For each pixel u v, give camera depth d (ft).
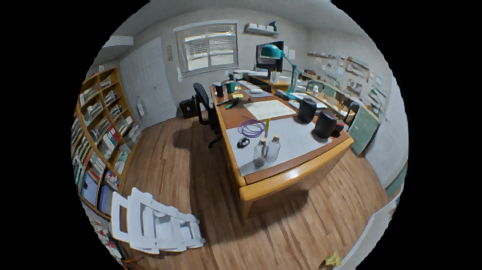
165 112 6.558
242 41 4.726
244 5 2.167
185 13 1.948
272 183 0.905
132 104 4.788
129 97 4.307
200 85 3.260
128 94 4.114
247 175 0.986
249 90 2.938
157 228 1.204
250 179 0.954
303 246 1.640
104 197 1.121
